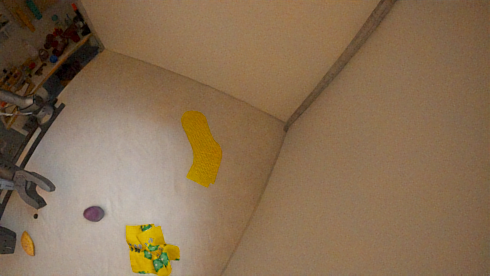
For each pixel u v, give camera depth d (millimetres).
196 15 414
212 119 635
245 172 566
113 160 567
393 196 99
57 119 626
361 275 90
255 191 543
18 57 949
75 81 709
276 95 544
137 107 649
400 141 111
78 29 1174
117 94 673
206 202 528
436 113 71
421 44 90
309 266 162
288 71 436
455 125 51
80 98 667
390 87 143
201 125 617
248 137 613
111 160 567
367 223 116
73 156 566
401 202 88
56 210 485
